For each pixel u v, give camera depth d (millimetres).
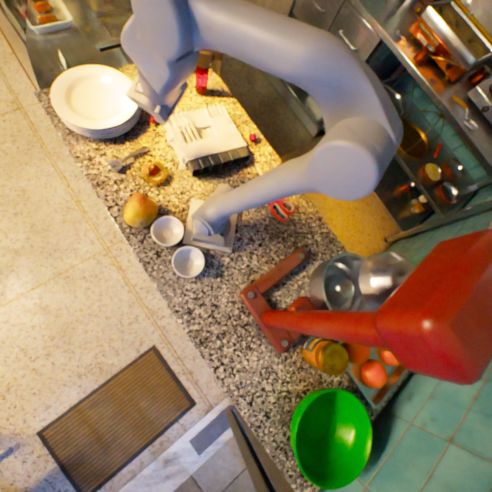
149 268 564
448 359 166
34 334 1217
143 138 645
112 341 1307
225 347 564
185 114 674
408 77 1732
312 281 430
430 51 1152
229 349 565
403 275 297
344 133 190
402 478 485
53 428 1133
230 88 1991
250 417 538
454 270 196
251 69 2113
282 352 574
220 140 660
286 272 631
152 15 194
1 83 1499
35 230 1343
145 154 635
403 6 1360
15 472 1050
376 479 515
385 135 191
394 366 665
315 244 702
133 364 1301
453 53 1158
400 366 663
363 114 195
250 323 594
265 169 724
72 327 1273
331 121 217
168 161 647
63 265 1337
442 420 540
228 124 688
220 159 645
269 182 310
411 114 1713
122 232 569
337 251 716
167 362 1353
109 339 1306
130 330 1345
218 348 559
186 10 190
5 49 1565
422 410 593
